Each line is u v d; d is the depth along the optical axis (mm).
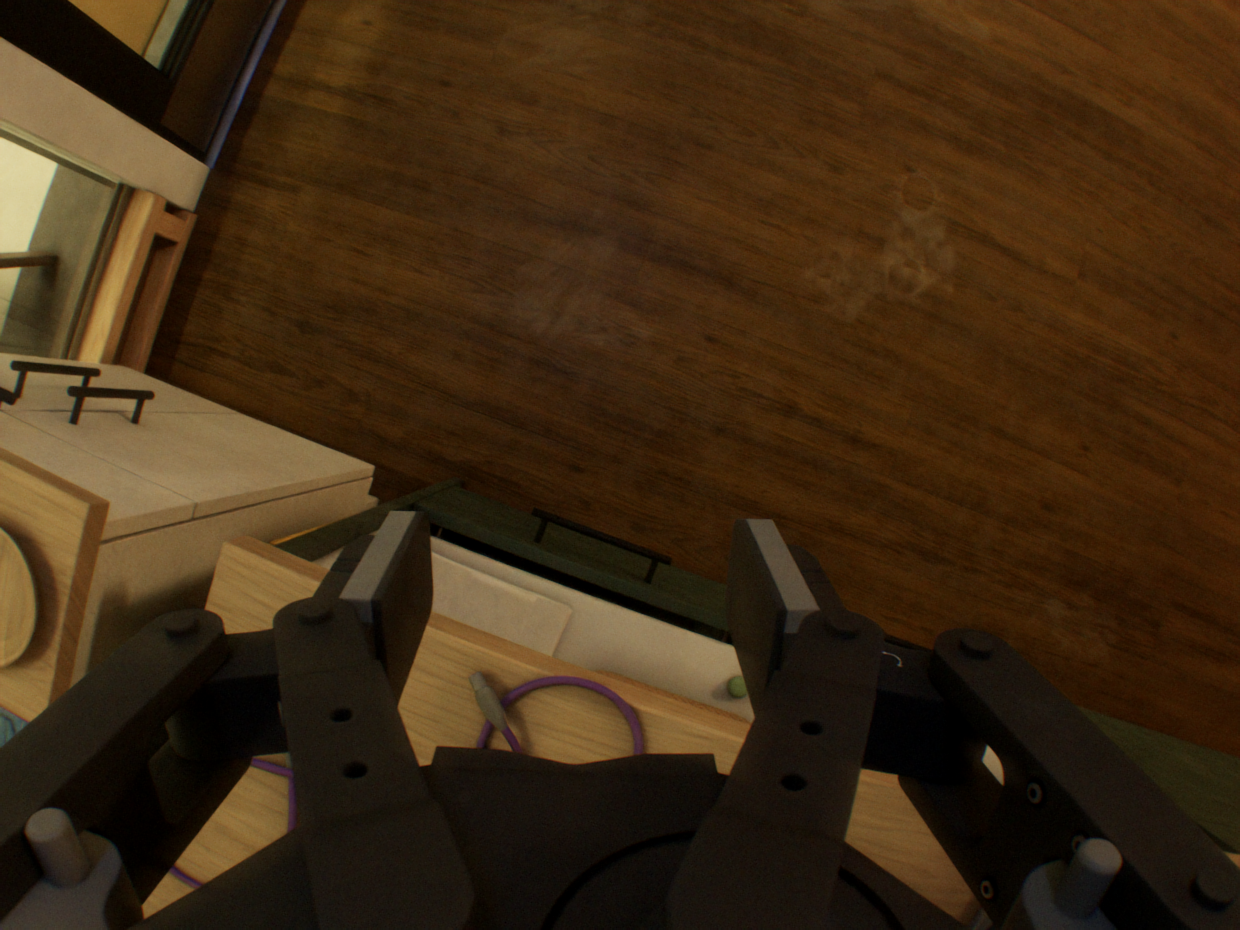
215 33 1247
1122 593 1327
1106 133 1294
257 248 1406
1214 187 1278
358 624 103
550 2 1355
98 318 1256
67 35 909
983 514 1342
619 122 1357
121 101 1091
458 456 1397
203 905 58
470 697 493
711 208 1353
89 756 73
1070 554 1332
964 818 90
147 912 517
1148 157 1289
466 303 1386
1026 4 1293
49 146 992
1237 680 1312
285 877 62
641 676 983
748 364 1360
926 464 1346
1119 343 1310
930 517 1349
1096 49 1286
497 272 1380
